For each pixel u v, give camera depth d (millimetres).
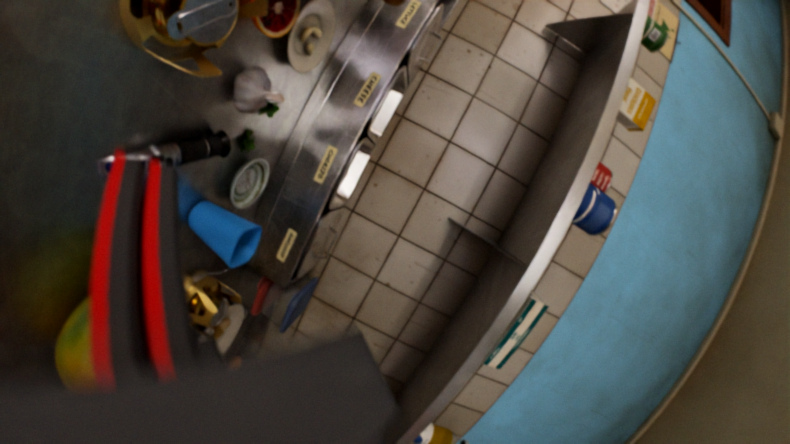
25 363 100
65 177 128
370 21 462
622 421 763
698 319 699
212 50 224
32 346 110
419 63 601
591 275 712
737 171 628
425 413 501
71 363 121
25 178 93
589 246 704
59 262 138
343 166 503
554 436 782
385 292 753
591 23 522
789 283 423
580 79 624
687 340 711
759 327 491
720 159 633
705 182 649
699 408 575
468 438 798
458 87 684
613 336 727
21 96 72
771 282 504
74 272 157
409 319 757
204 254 392
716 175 641
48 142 104
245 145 363
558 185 529
